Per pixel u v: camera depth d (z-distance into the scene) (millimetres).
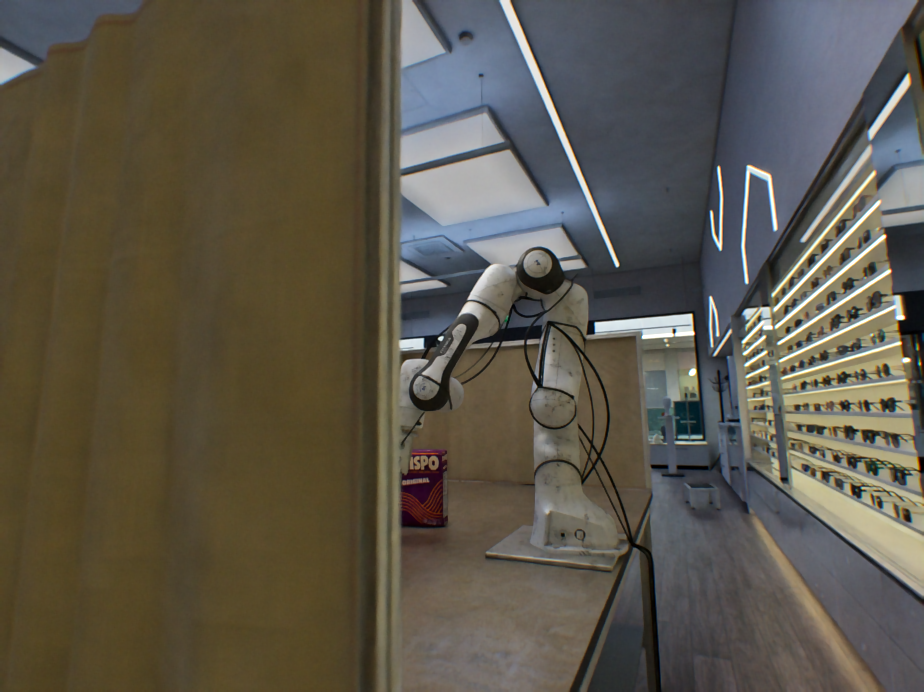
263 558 244
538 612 759
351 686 225
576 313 1143
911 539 1831
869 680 1826
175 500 289
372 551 241
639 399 1960
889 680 1567
